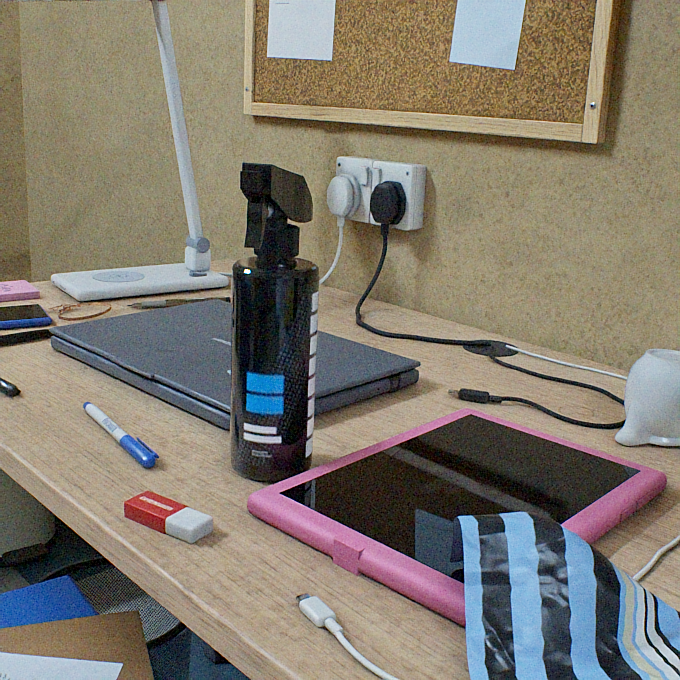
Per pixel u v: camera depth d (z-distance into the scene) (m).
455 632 0.464
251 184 0.551
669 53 0.866
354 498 0.577
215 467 0.654
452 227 1.114
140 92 1.620
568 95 0.946
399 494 0.585
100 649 0.897
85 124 1.800
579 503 0.583
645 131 0.899
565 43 0.938
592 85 0.916
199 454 0.676
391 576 0.496
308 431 0.637
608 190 0.942
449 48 1.056
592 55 0.910
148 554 0.528
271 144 1.358
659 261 0.912
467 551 0.437
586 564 0.436
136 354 0.837
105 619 0.949
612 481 0.619
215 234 1.511
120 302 1.133
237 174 1.436
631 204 0.925
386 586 0.506
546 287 1.023
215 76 1.438
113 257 1.800
